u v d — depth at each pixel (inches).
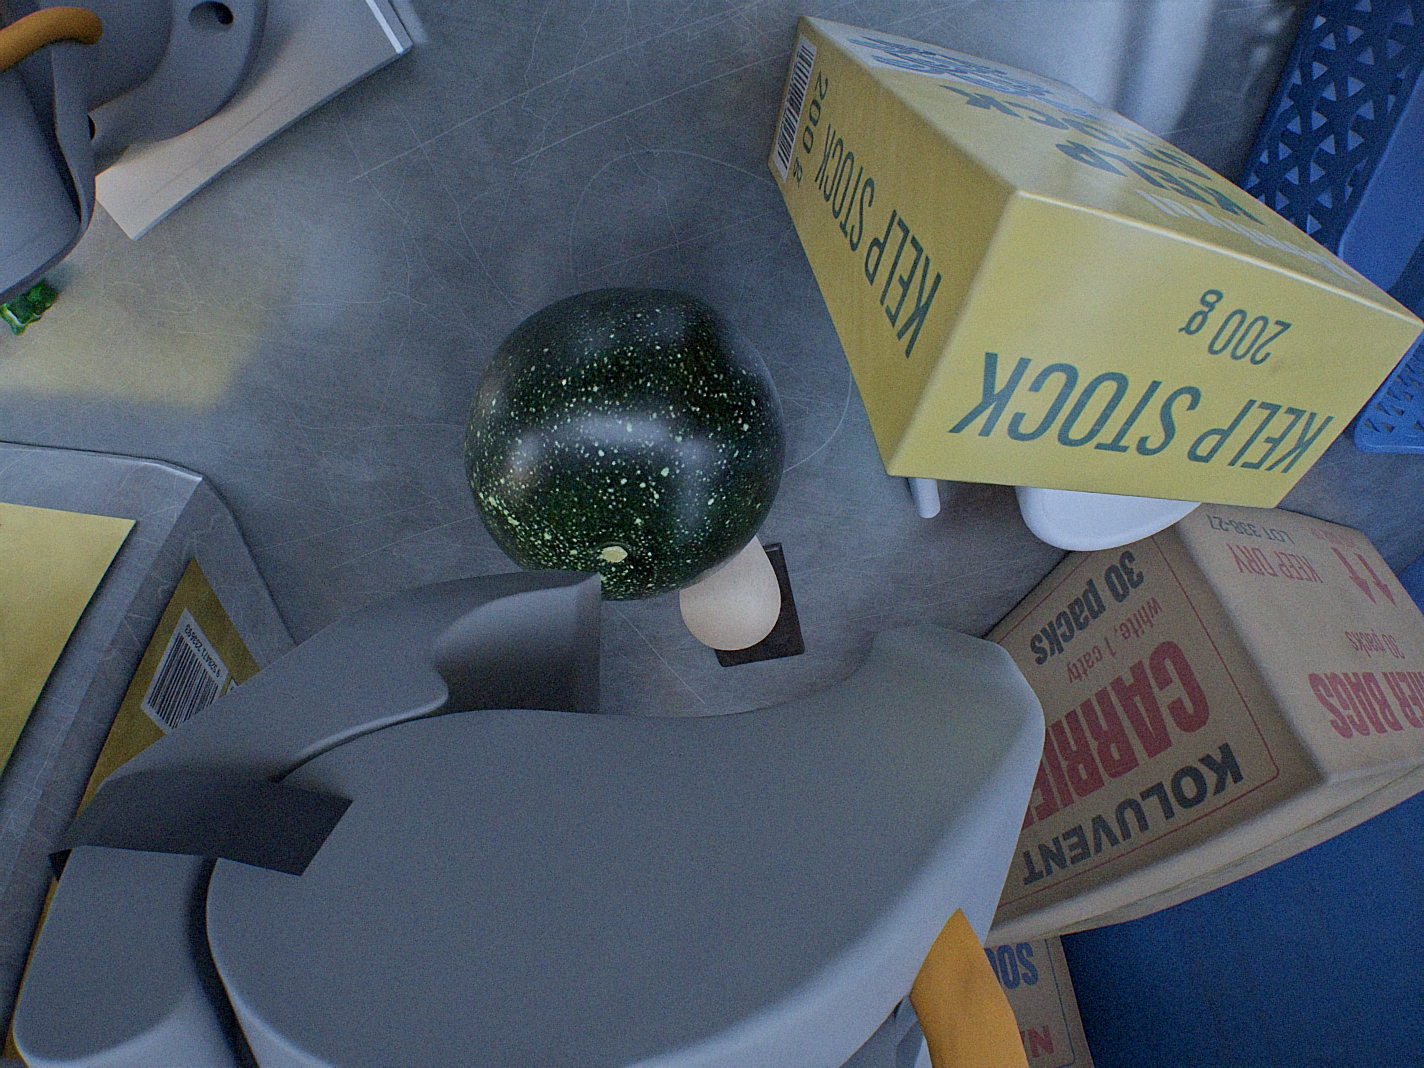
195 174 8.01
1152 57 7.92
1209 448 4.62
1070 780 14.67
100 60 5.01
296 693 2.56
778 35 7.92
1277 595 12.20
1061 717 15.44
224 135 7.70
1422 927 14.81
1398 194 8.86
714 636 10.78
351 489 13.50
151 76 6.28
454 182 9.12
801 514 14.73
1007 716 2.83
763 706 21.53
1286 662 10.73
